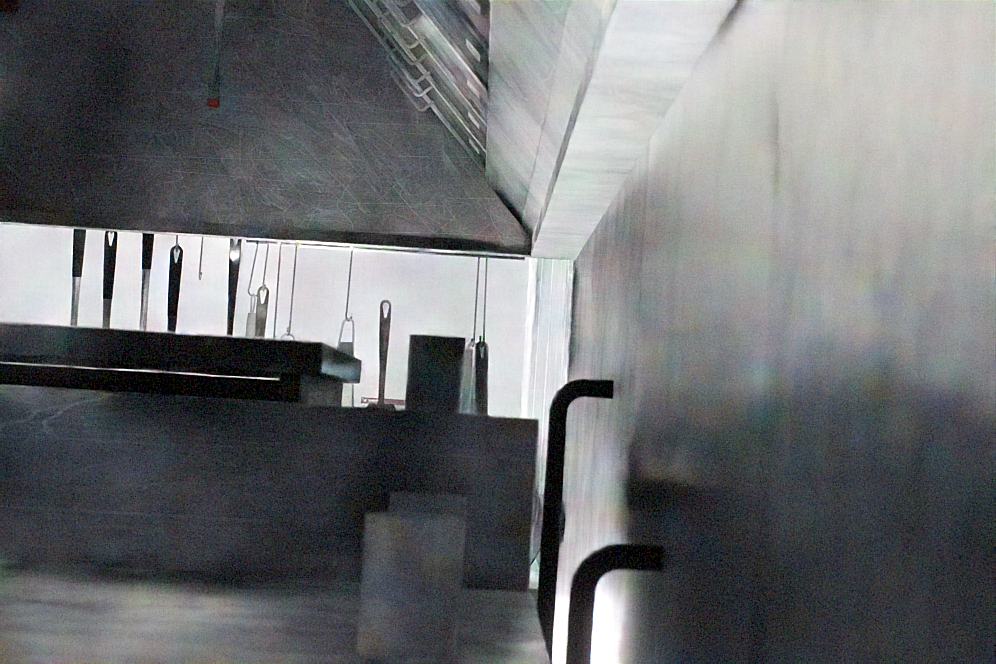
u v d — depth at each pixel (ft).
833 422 3.849
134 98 15.684
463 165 15.687
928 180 3.144
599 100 7.861
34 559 7.478
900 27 3.441
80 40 15.693
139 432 7.493
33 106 15.677
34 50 15.689
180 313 30.663
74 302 15.861
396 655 5.030
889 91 3.502
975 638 2.679
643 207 8.980
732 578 5.175
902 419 3.226
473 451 7.500
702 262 6.373
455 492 7.495
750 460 4.976
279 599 6.389
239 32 15.704
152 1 15.706
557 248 14.709
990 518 2.641
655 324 7.971
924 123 3.200
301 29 15.708
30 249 30.674
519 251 15.672
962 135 2.934
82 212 15.657
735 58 5.825
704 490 5.925
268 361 7.668
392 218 15.672
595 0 6.824
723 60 6.134
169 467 7.490
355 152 15.684
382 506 7.492
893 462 3.275
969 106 2.902
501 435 7.502
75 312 15.863
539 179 12.238
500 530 7.492
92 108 15.680
